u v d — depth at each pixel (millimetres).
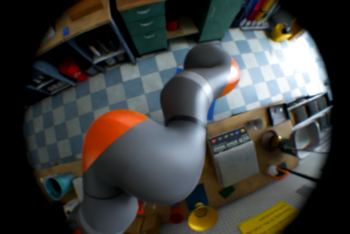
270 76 1779
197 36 1669
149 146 154
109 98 1645
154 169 145
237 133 703
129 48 1482
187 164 168
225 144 684
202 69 295
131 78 1684
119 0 832
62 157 1527
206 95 258
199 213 562
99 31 1190
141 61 1714
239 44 1812
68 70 1288
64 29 771
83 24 798
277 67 1807
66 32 768
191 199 696
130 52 1490
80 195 605
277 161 746
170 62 1727
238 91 1724
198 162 183
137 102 1654
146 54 1728
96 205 167
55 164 1508
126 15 927
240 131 710
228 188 686
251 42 1831
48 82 1260
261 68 1785
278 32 1675
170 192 147
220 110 1685
